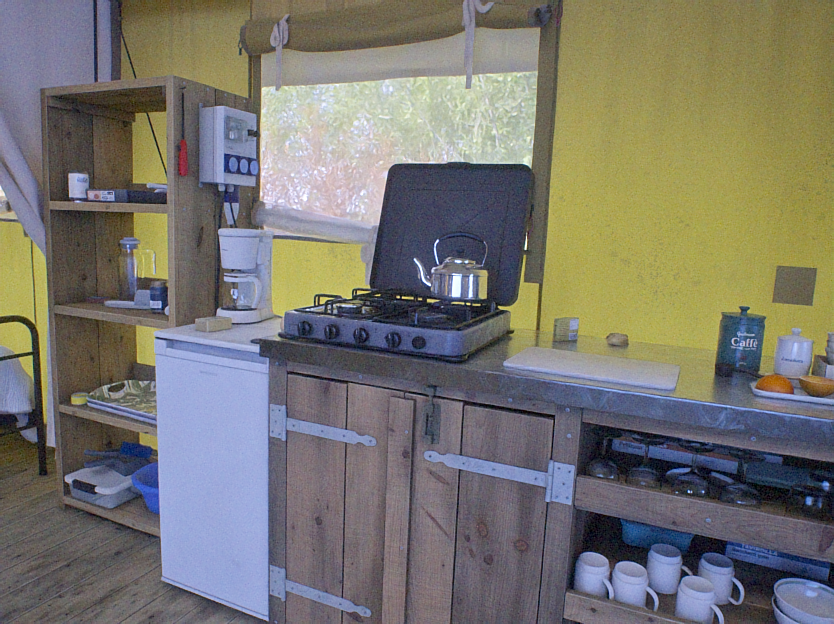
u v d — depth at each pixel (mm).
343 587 1610
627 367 1388
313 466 1601
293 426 1603
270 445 1653
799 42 1590
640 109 1772
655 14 1725
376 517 1539
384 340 1458
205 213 2094
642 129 1776
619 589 1341
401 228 2038
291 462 1630
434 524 1472
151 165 2583
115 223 2487
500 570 1414
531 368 1351
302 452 1611
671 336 1810
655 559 1432
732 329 1424
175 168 1952
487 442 1390
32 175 2233
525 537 1379
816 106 1592
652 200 1787
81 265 2360
